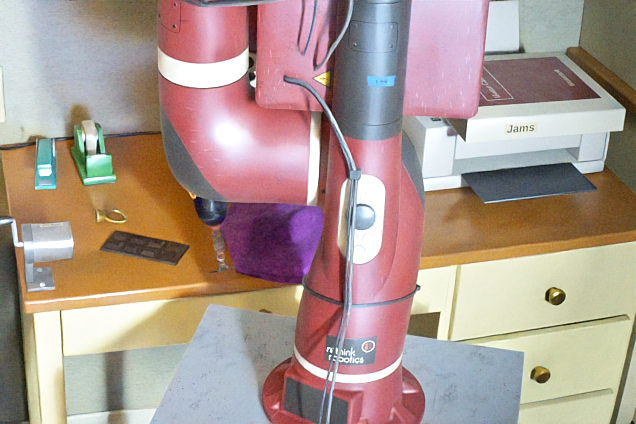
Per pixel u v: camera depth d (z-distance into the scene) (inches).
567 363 82.54
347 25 50.70
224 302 74.76
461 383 61.67
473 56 52.62
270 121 56.37
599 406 85.08
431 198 82.73
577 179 82.07
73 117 91.23
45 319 73.80
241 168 56.52
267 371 63.04
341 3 51.11
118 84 90.75
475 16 51.83
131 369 102.06
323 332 56.45
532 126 78.46
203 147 56.40
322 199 56.73
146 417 103.97
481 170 83.81
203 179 57.26
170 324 74.73
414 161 56.81
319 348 56.81
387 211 54.11
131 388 102.92
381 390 57.47
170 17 53.93
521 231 78.51
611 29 91.03
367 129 52.41
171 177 85.88
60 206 82.24
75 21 88.04
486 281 77.92
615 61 90.86
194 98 55.39
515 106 79.48
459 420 58.96
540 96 80.90
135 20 88.84
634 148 88.01
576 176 82.47
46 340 74.47
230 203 82.45
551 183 81.61
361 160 53.02
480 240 77.59
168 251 76.66
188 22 53.48
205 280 73.87
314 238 75.38
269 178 56.48
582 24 95.55
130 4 88.24
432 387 61.45
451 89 53.37
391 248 55.02
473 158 85.47
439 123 81.77
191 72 54.72
